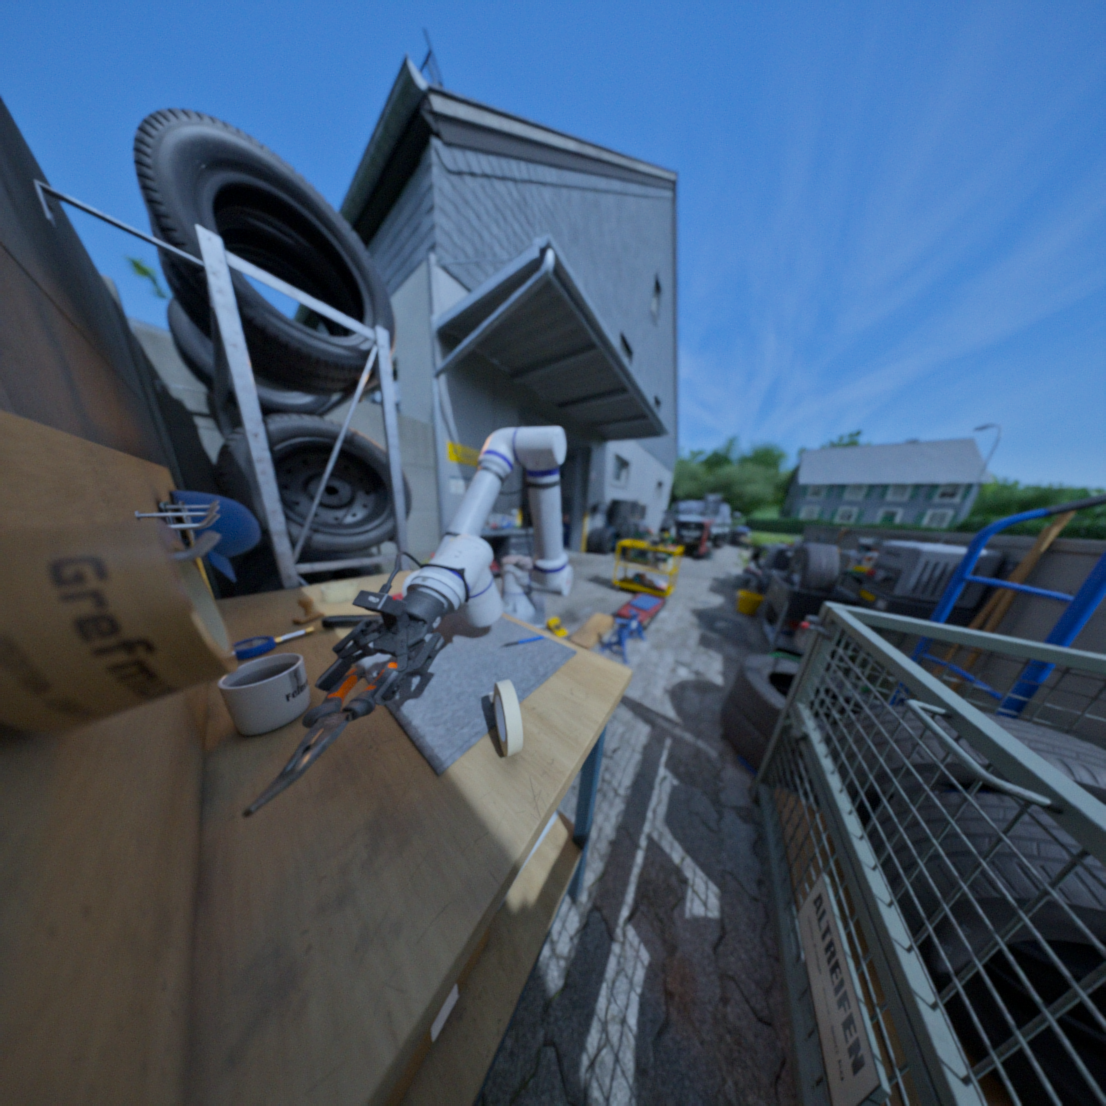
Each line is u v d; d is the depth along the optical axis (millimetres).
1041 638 954
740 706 1173
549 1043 517
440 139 2270
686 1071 499
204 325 891
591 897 717
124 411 824
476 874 230
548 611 2695
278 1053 151
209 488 1679
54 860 106
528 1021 538
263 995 168
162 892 166
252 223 831
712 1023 549
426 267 2484
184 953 171
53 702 97
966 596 1189
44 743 116
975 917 409
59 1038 90
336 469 1088
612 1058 506
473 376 3035
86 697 102
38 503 155
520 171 2950
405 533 1181
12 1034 79
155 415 1270
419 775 309
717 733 1297
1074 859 226
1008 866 402
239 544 621
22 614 90
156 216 621
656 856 812
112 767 153
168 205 617
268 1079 144
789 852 738
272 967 178
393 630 348
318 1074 147
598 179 4074
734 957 633
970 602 1186
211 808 264
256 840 242
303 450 952
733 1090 486
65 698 99
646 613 2537
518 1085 478
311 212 802
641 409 4361
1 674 87
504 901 554
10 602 89
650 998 572
